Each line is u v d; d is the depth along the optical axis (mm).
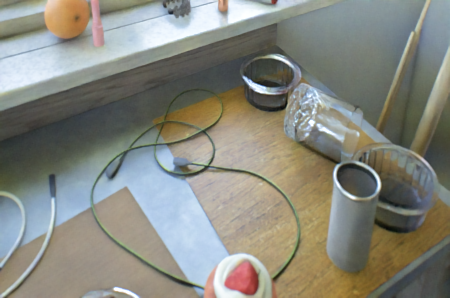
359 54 1193
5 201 617
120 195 623
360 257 555
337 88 1190
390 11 1204
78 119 758
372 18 1174
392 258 554
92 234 572
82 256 546
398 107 1377
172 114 769
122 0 853
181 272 531
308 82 853
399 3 1213
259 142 716
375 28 1194
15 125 718
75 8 730
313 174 663
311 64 1106
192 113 771
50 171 663
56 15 722
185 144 709
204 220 596
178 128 740
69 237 568
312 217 601
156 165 675
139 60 737
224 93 819
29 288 513
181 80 853
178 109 782
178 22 816
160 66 826
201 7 868
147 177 655
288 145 712
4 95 640
